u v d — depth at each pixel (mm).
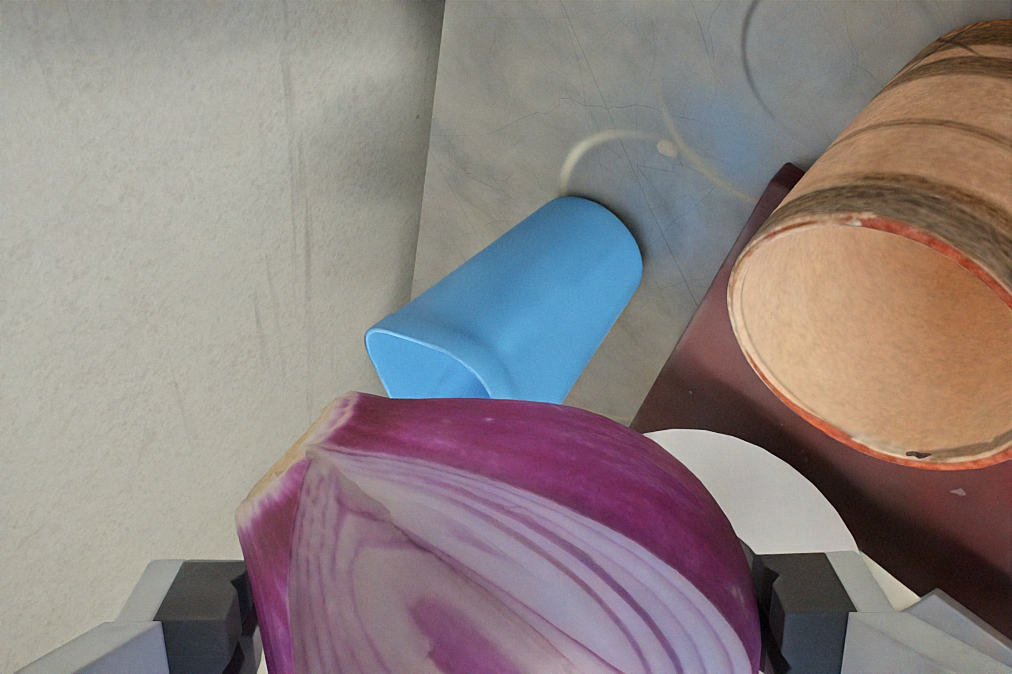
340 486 135
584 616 136
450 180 445
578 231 375
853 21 277
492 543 133
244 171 412
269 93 393
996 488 344
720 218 358
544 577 133
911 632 127
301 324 553
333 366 634
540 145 392
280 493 133
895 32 271
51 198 327
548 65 361
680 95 332
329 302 566
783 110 311
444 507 132
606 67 344
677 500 131
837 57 287
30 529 446
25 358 367
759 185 336
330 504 134
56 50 290
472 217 454
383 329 349
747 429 410
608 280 375
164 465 520
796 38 291
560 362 359
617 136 362
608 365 465
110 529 513
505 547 132
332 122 446
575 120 371
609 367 465
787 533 347
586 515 122
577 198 389
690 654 134
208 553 656
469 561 138
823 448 388
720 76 317
